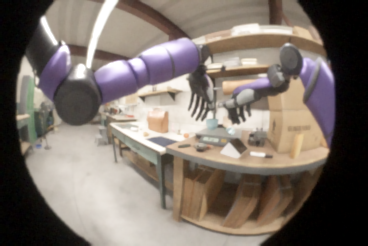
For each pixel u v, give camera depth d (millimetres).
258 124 825
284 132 273
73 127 3277
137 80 231
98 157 1581
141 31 1962
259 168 246
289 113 260
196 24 1748
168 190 1051
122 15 1296
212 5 1117
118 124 1615
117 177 1149
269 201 251
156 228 414
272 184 372
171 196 933
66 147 1367
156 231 374
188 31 2026
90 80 141
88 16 902
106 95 184
